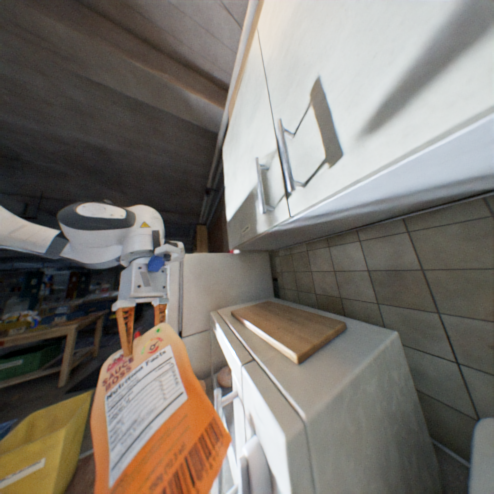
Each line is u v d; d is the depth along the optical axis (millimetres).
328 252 492
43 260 6669
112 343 2548
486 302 232
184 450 123
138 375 165
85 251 263
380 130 144
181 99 1133
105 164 2033
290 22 275
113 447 126
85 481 814
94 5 855
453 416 259
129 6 868
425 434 228
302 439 126
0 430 783
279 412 142
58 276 6115
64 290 5984
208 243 3369
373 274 372
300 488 115
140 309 4031
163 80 1013
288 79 279
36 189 2430
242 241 503
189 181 2571
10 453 652
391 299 339
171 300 524
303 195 240
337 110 186
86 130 1555
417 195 222
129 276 230
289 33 278
